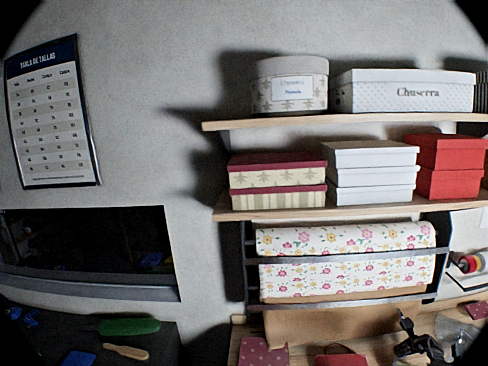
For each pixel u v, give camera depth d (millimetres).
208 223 1047
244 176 724
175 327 1192
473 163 688
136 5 818
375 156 702
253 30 830
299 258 875
